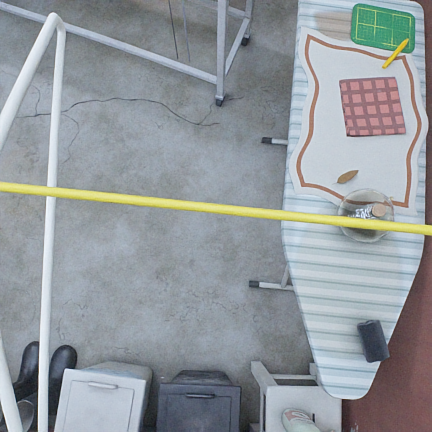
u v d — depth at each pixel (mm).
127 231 1846
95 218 1853
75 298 1791
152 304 1794
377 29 1087
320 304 964
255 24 2039
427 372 962
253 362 1735
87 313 1781
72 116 1933
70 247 1828
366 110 1040
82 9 2032
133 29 2018
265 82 1986
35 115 1928
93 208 1860
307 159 1021
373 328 903
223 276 1822
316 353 945
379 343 898
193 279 1817
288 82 1989
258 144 1932
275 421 1348
